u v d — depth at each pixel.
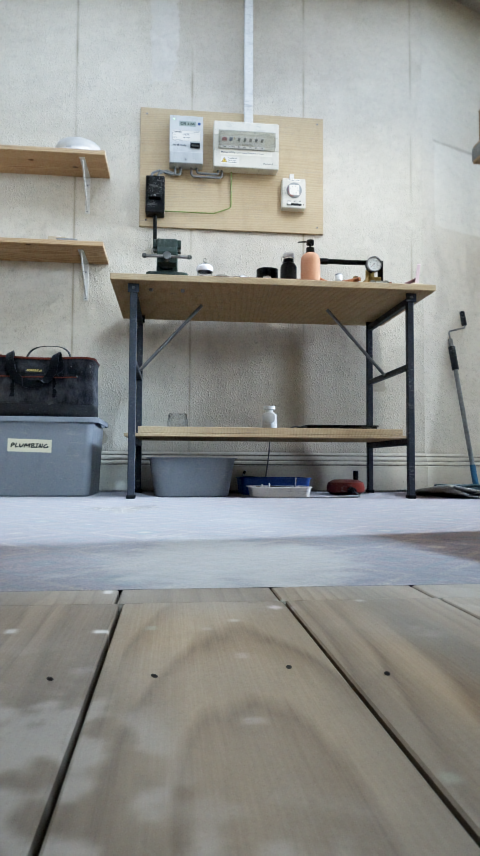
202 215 2.896
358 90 3.026
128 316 2.774
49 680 0.368
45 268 2.822
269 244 2.940
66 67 2.878
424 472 2.943
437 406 3.026
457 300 3.126
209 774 0.258
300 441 2.739
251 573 0.731
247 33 2.957
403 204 3.022
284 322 2.876
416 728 0.305
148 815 0.228
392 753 0.279
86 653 0.422
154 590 0.631
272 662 0.404
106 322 2.839
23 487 2.340
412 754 0.280
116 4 2.918
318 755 0.276
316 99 3.001
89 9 2.903
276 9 3.002
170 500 2.149
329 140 2.998
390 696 0.347
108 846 0.210
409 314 2.375
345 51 3.029
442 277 3.080
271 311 2.670
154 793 0.243
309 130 2.972
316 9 3.024
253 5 2.990
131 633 0.472
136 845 0.210
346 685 0.364
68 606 0.559
